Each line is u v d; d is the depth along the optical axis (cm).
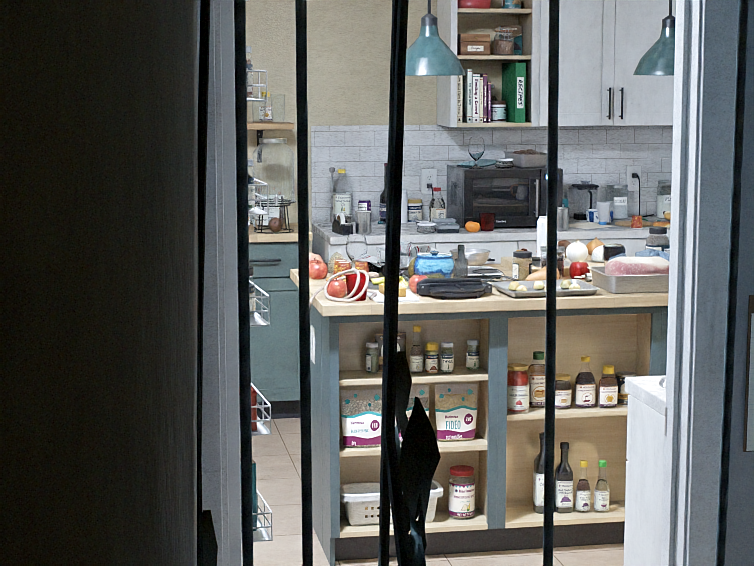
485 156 751.6
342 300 488.2
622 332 527.8
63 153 7.9
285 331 701.5
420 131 743.9
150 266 8.5
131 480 8.5
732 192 32.9
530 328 521.5
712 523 295.0
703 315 288.4
